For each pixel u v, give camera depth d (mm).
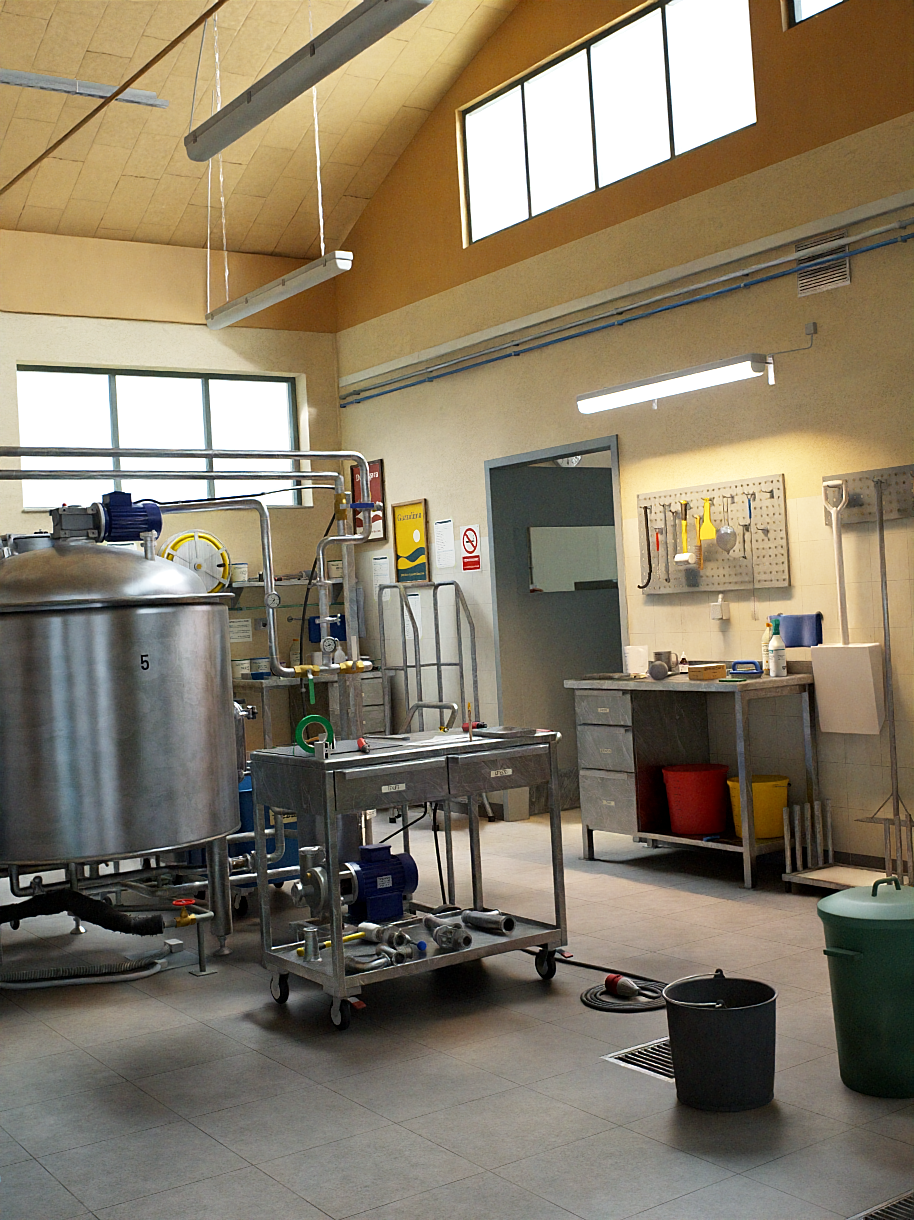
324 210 9266
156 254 9008
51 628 4906
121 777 4962
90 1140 3508
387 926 4698
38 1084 3964
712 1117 3436
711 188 6730
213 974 5115
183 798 5108
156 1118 3645
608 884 6336
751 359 6105
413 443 9006
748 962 4860
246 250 9389
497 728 4881
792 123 6292
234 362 9334
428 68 8273
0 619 4919
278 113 8298
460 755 4546
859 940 3490
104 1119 3655
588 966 4914
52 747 4903
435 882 6612
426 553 8904
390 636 9343
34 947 5695
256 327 9407
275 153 8622
